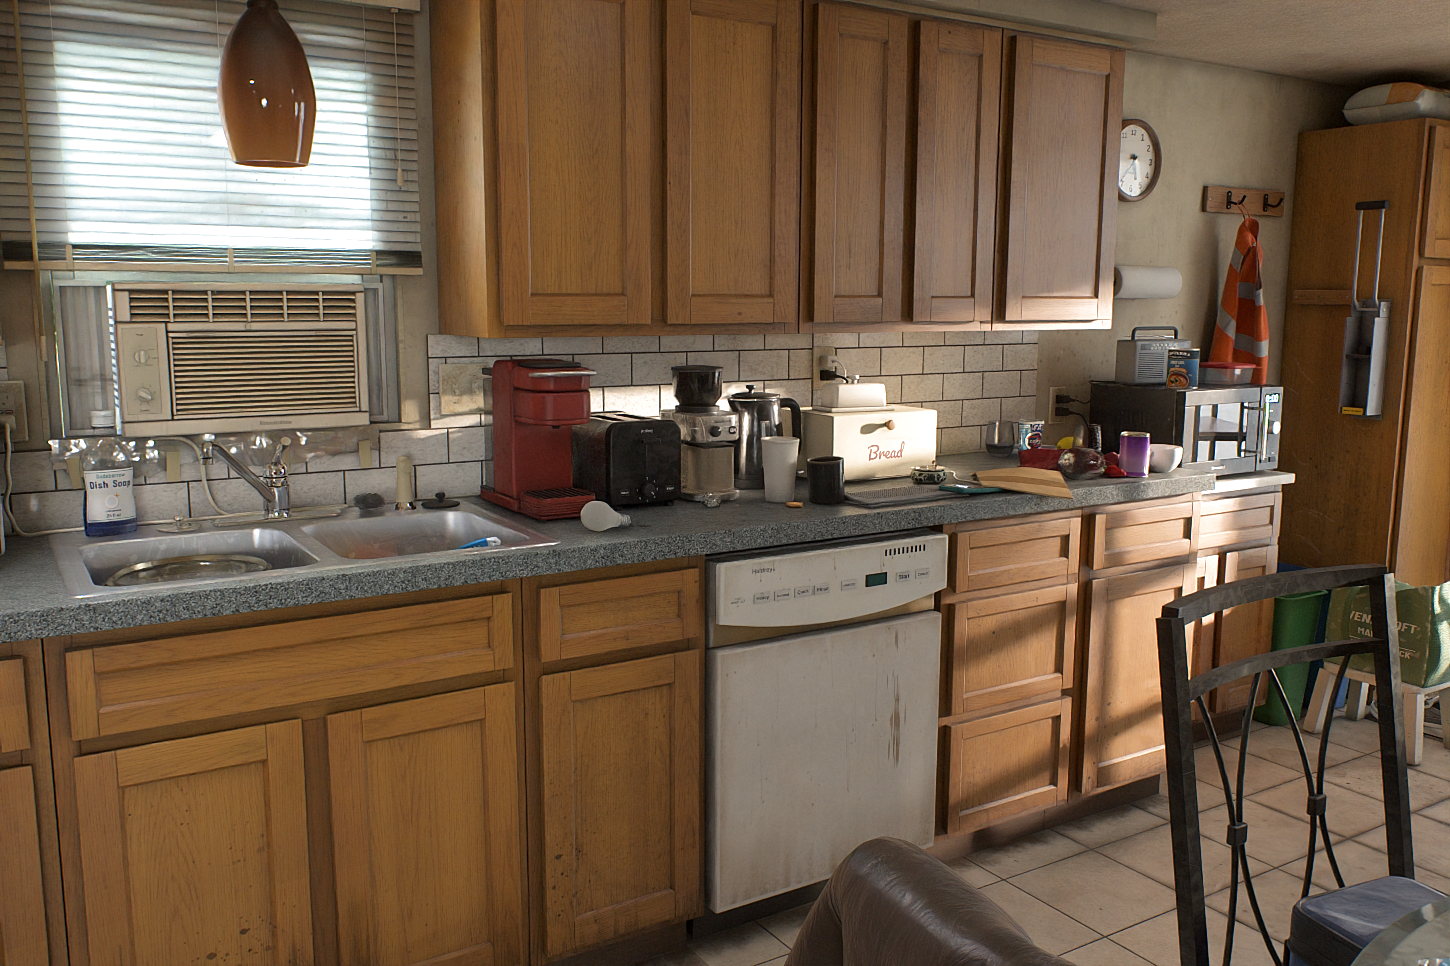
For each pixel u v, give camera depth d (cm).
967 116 298.7
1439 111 397.8
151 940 192.1
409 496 256.2
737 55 262.0
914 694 271.6
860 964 72.4
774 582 245.2
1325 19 328.6
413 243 258.6
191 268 235.0
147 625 186.9
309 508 256.1
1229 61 387.6
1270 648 390.3
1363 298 405.6
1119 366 363.4
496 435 258.5
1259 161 411.6
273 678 196.9
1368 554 411.0
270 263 243.2
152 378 231.7
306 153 217.0
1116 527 301.9
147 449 238.3
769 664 248.7
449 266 258.5
